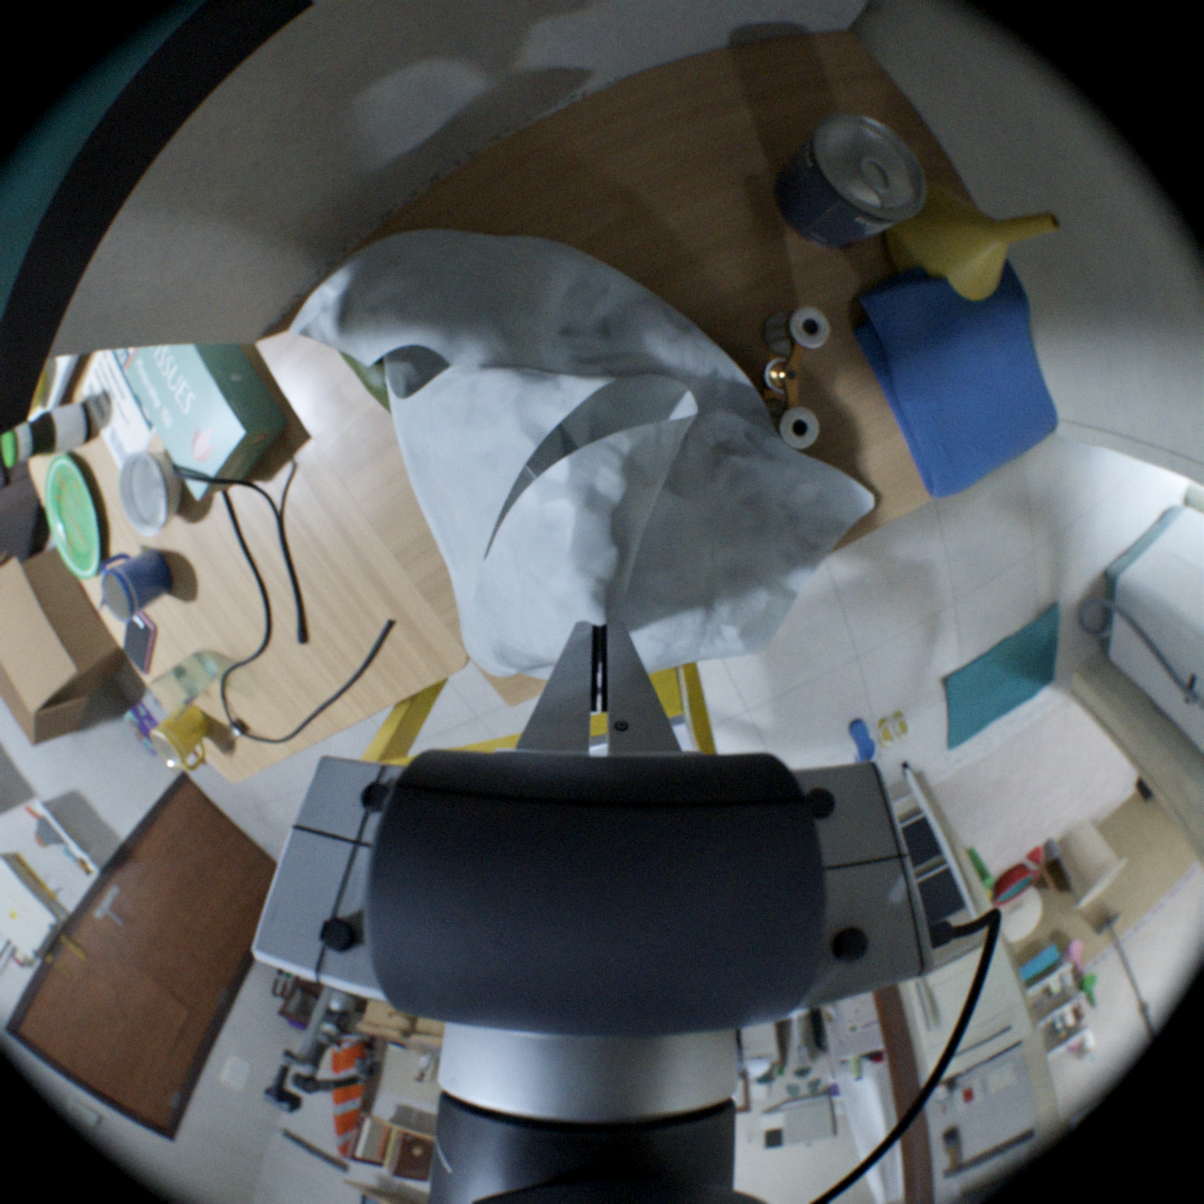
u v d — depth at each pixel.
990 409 0.231
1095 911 1.276
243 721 0.647
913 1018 0.733
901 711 1.379
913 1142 0.407
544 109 0.194
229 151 0.100
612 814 0.056
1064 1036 0.758
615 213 0.233
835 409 0.274
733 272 0.243
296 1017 1.553
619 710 0.122
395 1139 0.904
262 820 2.104
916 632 1.245
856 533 0.310
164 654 0.611
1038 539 1.044
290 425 0.430
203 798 2.080
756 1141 2.005
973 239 0.155
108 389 0.408
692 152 0.205
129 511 0.436
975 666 1.263
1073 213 0.103
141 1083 0.641
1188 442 0.102
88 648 1.280
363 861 0.069
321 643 0.551
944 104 0.130
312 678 0.580
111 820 1.464
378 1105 1.188
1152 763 0.685
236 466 0.412
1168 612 0.659
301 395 0.302
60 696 1.120
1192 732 0.523
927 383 0.236
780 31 0.130
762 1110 2.299
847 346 0.253
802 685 1.366
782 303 0.248
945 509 1.069
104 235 0.077
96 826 1.361
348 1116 1.058
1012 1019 0.452
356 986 0.051
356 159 0.164
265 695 0.610
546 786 0.061
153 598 0.503
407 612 0.517
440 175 0.223
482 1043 0.050
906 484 0.288
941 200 0.161
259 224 0.166
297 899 0.061
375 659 0.552
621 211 0.232
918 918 0.053
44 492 0.496
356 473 0.327
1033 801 1.581
